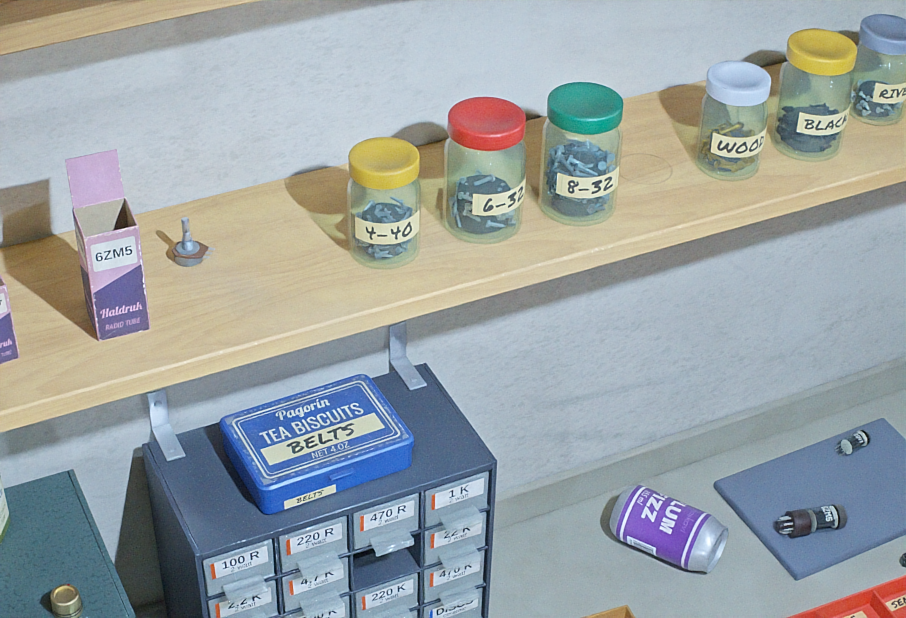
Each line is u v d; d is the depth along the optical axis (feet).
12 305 4.045
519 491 5.779
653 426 5.970
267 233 4.314
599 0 4.673
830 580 5.658
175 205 4.416
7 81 3.979
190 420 4.930
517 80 4.716
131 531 5.095
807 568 5.653
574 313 5.414
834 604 5.452
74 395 3.783
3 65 3.948
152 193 4.379
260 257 4.226
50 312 4.024
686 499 5.988
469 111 4.172
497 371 5.413
